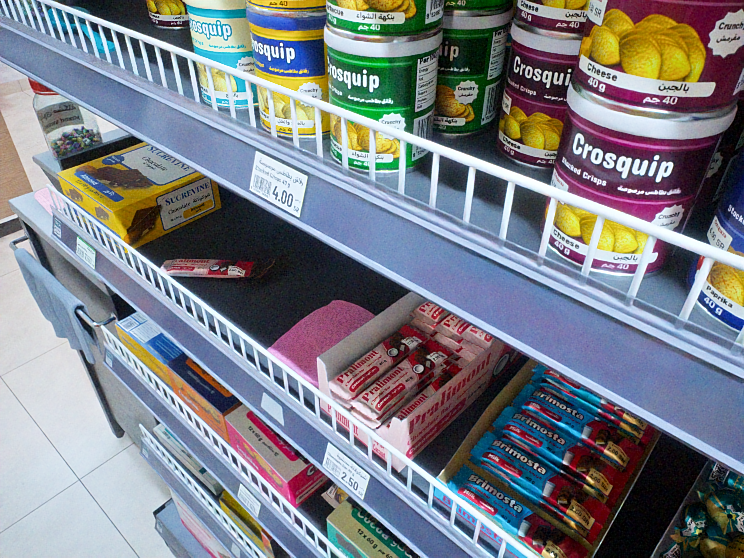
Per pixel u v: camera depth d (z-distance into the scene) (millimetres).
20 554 1526
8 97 4108
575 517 479
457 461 534
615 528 500
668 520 506
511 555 481
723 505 451
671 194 269
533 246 323
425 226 337
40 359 2086
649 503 519
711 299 271
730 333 266
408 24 329
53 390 1972
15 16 650
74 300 1146
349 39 338
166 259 807
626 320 272
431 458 554
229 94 425
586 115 265
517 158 398
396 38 331
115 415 1705
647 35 232
